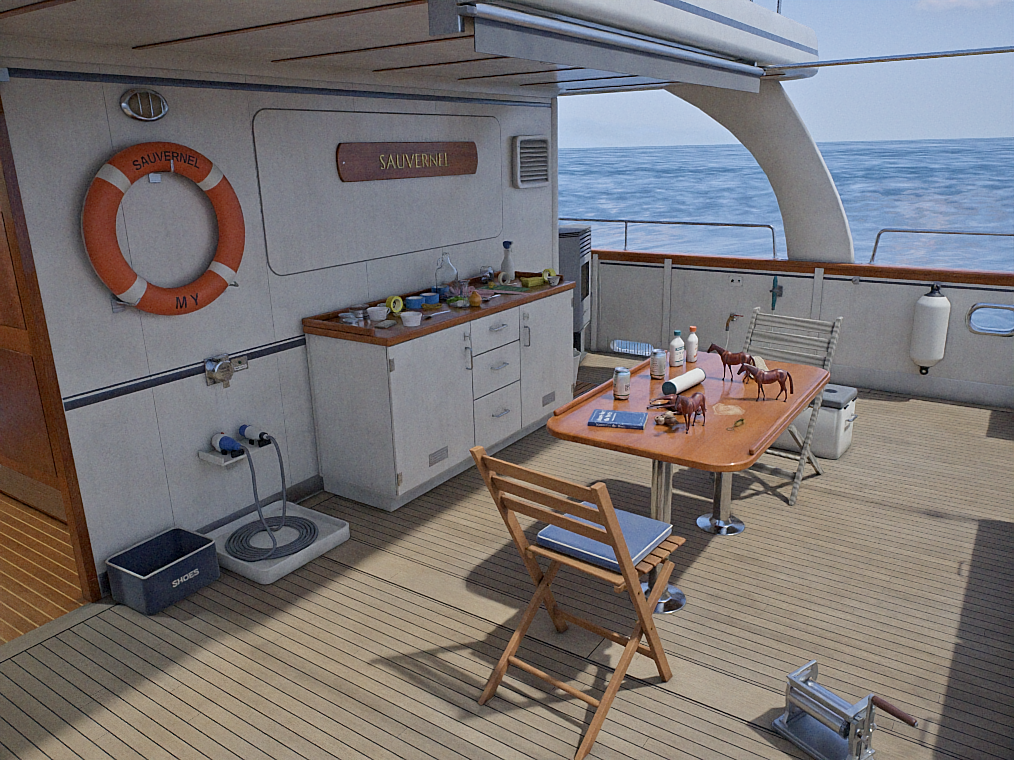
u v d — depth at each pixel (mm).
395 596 3055
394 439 3600
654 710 2403
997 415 4881
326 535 3482
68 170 2754
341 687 2542
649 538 2425
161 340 3147
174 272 3152
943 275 5027
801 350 5673
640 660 2636
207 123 3179
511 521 2436
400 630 2837
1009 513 3606
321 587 3132
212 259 3289
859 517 3603
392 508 3775
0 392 3747
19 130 2605
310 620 2912
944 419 4834
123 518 3121
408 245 4296
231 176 3308
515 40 2049
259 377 3584
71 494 2925
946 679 2509
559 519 2236
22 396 3615
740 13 3399
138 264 3020
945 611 2870
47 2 1969
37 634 2864
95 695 2533
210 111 3182
